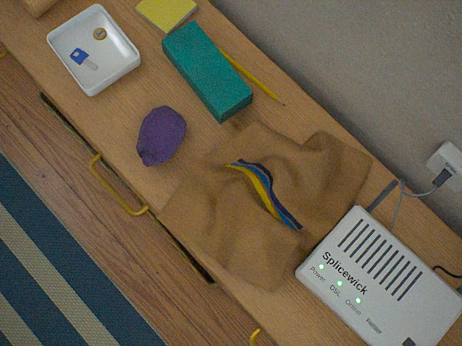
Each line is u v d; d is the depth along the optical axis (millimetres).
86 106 939
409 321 805
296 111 935
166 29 967
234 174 901
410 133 832
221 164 875
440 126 759
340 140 917
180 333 1645
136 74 956
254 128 820
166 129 875
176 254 1712
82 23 980
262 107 938
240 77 910
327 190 893
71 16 989
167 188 898
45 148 1811
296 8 838
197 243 859
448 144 759
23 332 1641
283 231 817
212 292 1679
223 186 897
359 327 803
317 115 933
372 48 757
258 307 845
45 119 1840
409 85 750
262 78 953
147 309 1665
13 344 1631
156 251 1715
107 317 1654
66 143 1816
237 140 842
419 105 764
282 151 822
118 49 965
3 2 998
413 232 876
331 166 895
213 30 980
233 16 1029
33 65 962
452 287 824
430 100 736
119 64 957
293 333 834
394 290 817
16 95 1865
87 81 948
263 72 956
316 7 794
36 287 1679
